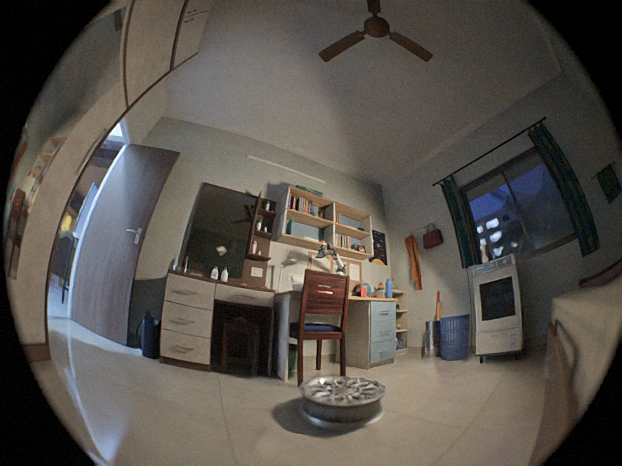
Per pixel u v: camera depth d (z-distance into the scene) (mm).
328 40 1283
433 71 1410
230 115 2164
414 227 2791
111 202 1168
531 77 743
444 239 2285
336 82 1780
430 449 329
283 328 1496
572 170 630
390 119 2198
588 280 248
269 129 2456
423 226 2642
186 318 1182
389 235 3238
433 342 1833
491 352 1054
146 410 359
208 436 390
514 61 729
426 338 1933
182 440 300
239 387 993
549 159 906
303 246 2332
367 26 896
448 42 992
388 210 3377
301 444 469
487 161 1779
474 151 1958
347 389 866
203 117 2115
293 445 457
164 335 1042
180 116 1976
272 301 1577
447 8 587
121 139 1494
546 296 934
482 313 1310
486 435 257
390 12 870
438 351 1770
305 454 402
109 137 1366
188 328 1164
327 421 637
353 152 2844
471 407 517
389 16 918
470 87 1419
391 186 3414
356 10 917
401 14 860
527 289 1165
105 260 1029
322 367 1773
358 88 1831
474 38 785
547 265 993
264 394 955
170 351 1021
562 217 871
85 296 800
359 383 941
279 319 1618
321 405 681
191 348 1120
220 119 2201
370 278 2768
